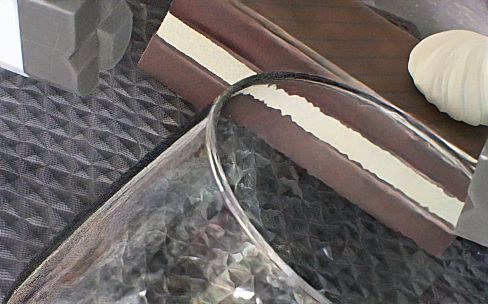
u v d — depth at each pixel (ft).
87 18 0.520
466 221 0.480
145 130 1.118
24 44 0.533
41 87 1.085
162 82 1.183
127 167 1.061
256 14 1.107
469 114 1.125
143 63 1.179
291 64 1.123
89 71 0.543
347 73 1.110
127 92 1.149
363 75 1.121
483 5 1.822
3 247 0.909
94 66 0.547
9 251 0.909
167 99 1.174
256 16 1.107
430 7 1.714
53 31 0.518
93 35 0.543
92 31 0.530
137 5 1.279
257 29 1.114
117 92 1.141
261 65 1.134
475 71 1.110
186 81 1.172
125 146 1.083
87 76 0.543
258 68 1.137
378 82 1.126
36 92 1.076
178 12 1.134
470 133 1.144
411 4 1.688
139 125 1.119
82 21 0.516
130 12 0.567
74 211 0.981
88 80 0.546
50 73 0.539
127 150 1.080
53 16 0.512
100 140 1.071
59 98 1.087
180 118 1.162
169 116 1.155
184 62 1.161
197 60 1.156
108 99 1.125
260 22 1.110
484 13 1.800
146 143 1.103
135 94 1.153
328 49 1.125
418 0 1.711
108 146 1.070
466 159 1.115
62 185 0.998
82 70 0.535
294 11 1.147
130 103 1.138
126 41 0.573
